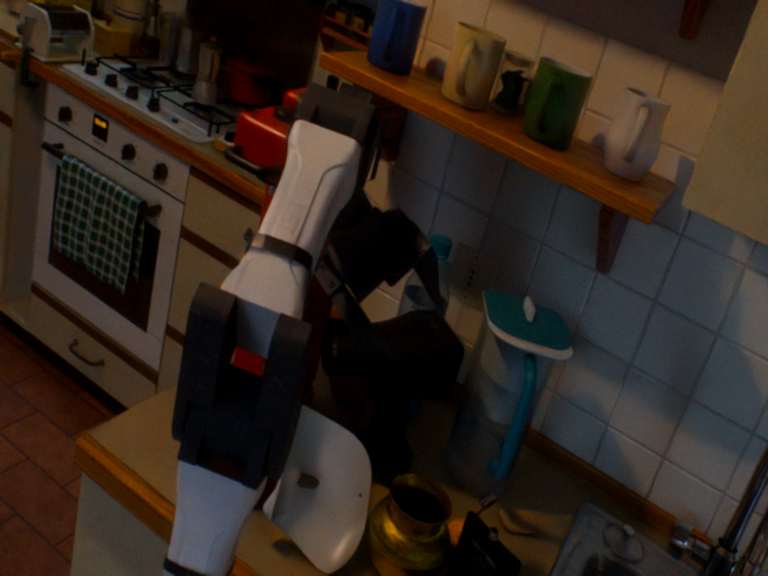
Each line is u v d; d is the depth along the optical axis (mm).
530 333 1094
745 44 784
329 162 654
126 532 1037
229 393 584
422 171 1353
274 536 986
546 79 1064
